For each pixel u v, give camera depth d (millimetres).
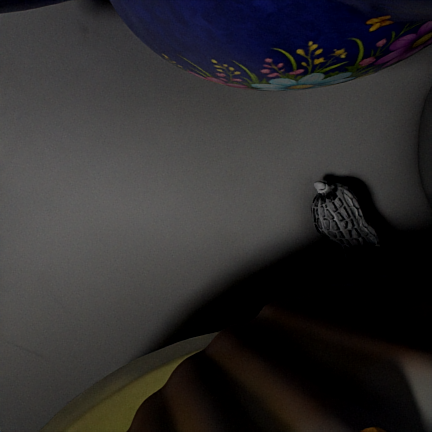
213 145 209
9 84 184
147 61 199
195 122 206
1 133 184
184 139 205
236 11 120
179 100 204
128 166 198
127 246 199
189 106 205
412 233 241
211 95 208
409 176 240
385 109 235
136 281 200
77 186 192
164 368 132
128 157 198
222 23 125
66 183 191
